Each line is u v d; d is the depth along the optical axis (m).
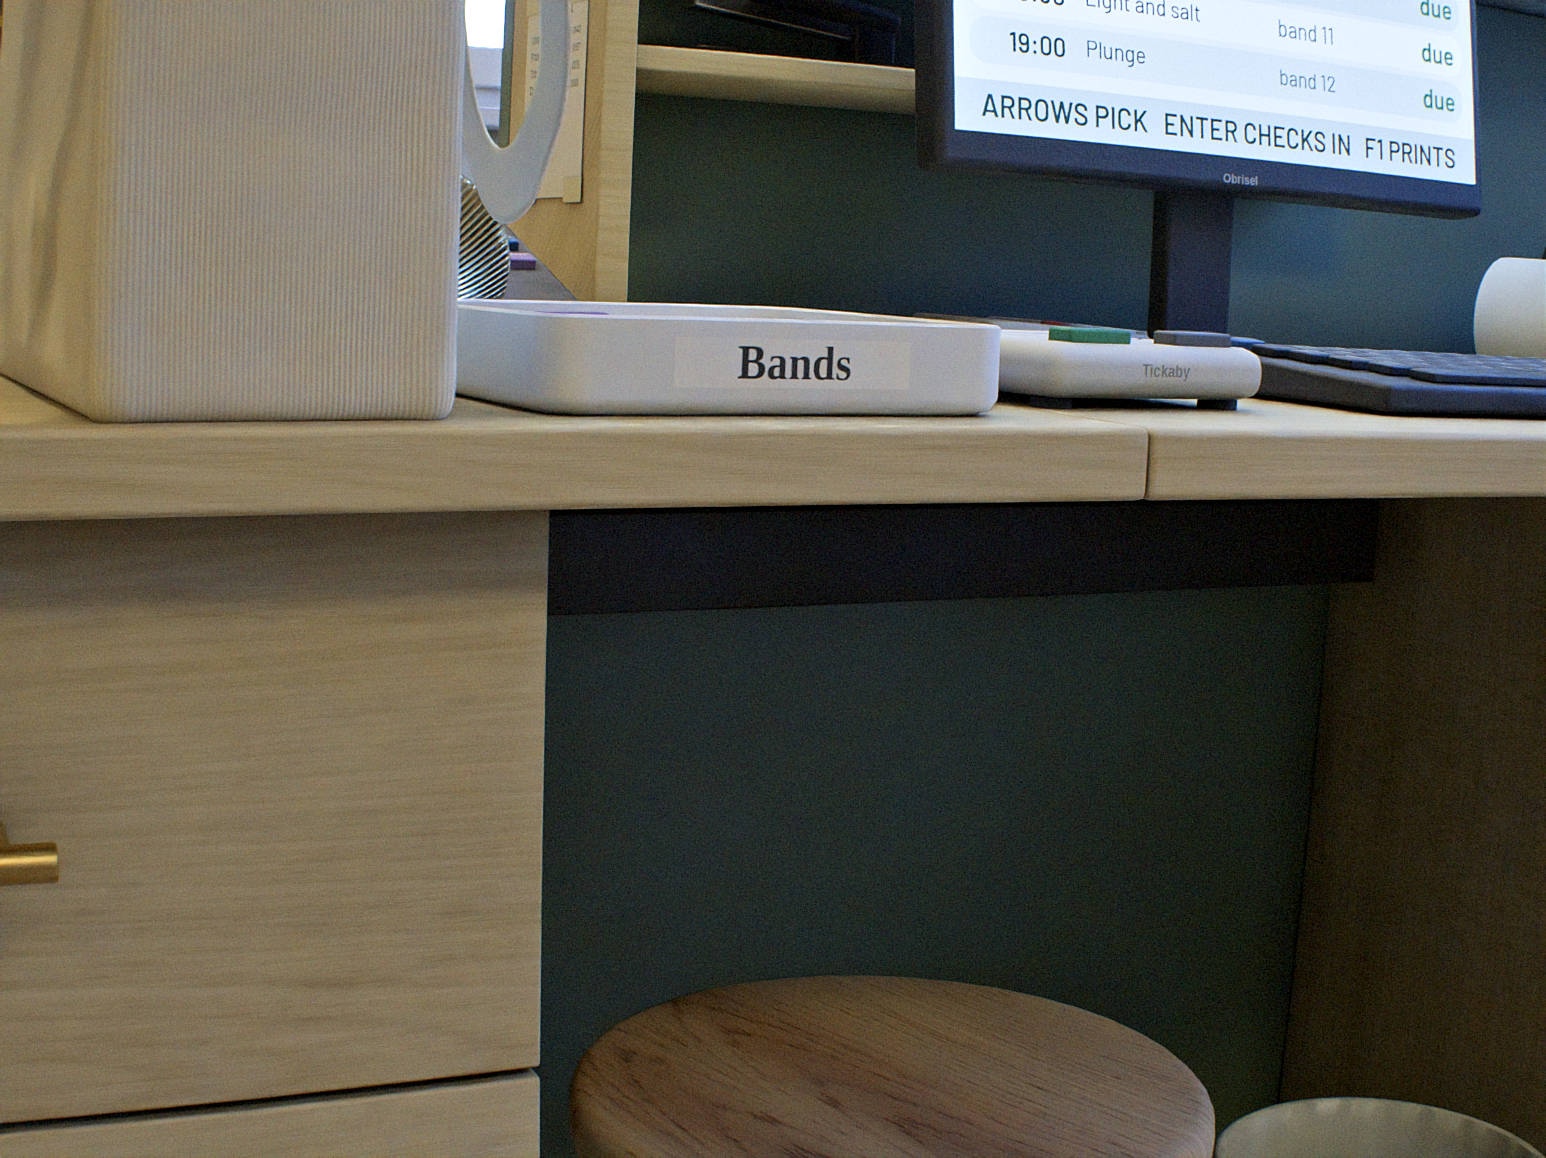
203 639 0.572
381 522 0.591
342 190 0.545
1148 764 1.517
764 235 1.312
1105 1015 1.537
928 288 1.372
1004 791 1.462
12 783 0.553
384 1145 0.620
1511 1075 1.395
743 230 1.305
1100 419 0.691
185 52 0.519
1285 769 1.580
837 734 1.393
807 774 1.387
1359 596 1.538
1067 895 1.502
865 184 1.339
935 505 1.302
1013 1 1.062
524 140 0.664
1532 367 0.896
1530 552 1.375
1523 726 1.385
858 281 1.347
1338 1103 1.343
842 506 1.274
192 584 0.568
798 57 1.200
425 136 0.555
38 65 0.664
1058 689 1.469
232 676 0.578
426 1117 0.625
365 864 0.604
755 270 1.313
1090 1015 0.999
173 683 0.570
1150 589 1.381
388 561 0.593
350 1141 0.615
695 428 0.590
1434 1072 1.467
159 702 0.569
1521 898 1.388
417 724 0.605
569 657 1.297
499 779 0.619
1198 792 1.543
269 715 0.584
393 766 0.604
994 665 1.441
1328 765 1.575
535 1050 0.638
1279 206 1.495
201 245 0.530
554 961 1.324
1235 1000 1.595
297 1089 0.604
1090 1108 0.888
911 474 0.623
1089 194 1.418
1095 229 1.424
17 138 0.681
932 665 1.418
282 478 0.538
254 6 0.525
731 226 1.301
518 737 0.620
